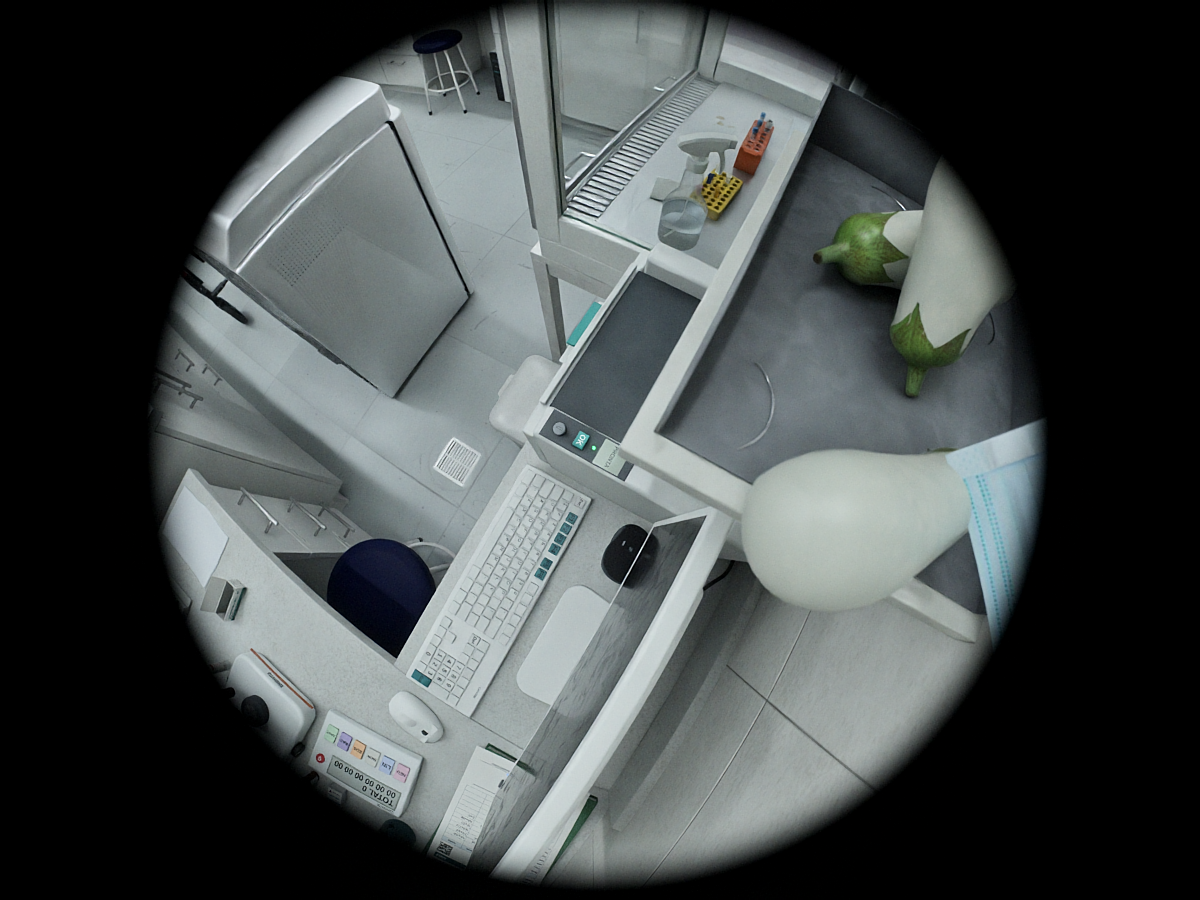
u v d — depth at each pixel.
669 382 0.218
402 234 1.068
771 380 0.217
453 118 2.037
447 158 1.913
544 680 0.565
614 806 0.467
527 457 0.675
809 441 0.207
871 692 0.239
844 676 0.279
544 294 0.910
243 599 0.588
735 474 0.202
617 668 0.278
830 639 0.327
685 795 0.370
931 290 0.166
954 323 0.164
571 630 0.588
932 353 0.179
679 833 0.324
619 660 0.287
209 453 0.727
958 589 0.183
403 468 1.432
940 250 0.153
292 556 0.764
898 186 0.270
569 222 0.635
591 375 0.512
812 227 0.252
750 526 0.155
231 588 0.584
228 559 0.607
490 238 1.733
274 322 1.614
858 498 0.128
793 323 0.228
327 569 0.922
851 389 0.217
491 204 1.798
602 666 0.333
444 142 1.960
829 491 0.133
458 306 1.560
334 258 0.891
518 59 0.370
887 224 0.193
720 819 0.290
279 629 0.578
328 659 0.570
